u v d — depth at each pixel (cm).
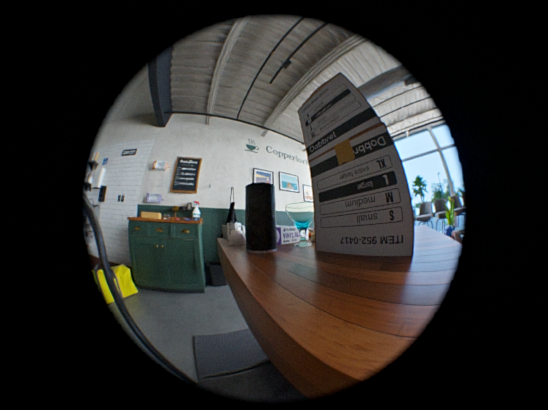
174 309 61.6
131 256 63.3
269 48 58.9
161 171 126.0
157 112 87.1
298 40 43.1
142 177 106.5
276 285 12.9
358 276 11.6
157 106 76.9
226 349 37.4
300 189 260.6
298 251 32.1
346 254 22.8
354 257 19.6
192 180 152.3
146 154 108.9
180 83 78.0
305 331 5.1
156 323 33.1
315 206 32.7
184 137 147.2
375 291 7.2
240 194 190.9
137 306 34.9
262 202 33.5
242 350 39.2
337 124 24.7
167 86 66.0
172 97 96.1
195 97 118.6
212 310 79.6
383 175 16.4
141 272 67.6
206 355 27.3
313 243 43.9
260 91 136.9
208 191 164.9
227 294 115.3
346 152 23.6
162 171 127.0
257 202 33.4
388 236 15.3
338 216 26.1
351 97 18.6
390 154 14.4
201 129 163.9
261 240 32.0
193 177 153.4
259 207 33.2
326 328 5.0
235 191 187.2
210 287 125.7
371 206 19.0
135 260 66.2
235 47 50.5
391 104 95.6
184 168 146.3
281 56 73.7
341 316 5.8
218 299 101.3
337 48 40.7
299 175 265.8
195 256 109.2
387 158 15.1
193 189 152.2
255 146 217.2
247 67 88.7
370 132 17.3
